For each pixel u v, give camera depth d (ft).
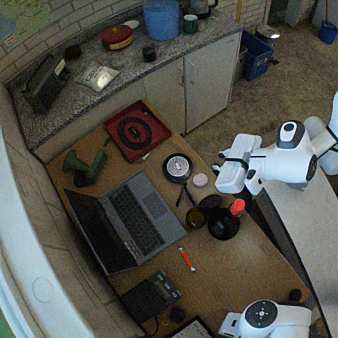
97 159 3.253
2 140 2.114
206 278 2.758
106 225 2.872
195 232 3.005
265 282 2.653
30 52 3.465
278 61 7.135
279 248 4.299
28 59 3.550
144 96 4.050
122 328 2.144
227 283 2.706
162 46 3.709
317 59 7.455
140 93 3.922
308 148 1.729
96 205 3.022
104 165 3.478
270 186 3.595
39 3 2.780
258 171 1.944
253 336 1.311
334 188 5.427
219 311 2.566
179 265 2.852
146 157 3.458
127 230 3.015
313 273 2.960
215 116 6.552
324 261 3.006
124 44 3.690
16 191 1.858
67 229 2.911
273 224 4.478
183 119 5.531
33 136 3.183
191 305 2.631
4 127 2.639
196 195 3.198
